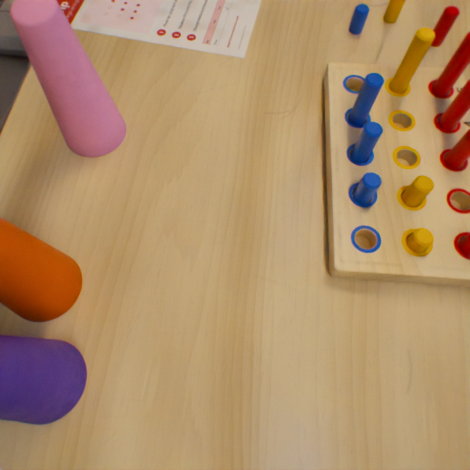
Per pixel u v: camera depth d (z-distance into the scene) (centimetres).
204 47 54.8
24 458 34.9
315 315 39.9
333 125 46.0
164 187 45.9
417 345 38.6
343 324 39.5
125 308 40.2
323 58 53.9
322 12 57.6
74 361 36.0
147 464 34.7
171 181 46.2
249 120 49.7
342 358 38.2
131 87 52.0
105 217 44.4
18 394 28.1
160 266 42.0
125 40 55.4
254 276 41.5
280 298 40.6
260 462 34.7
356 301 40.4
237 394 36.9
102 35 55.8
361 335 39.0
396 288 41.0
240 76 52.7
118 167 47.0
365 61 53.7
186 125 49.5
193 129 49.2
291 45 54.9
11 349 27.6
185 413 36.3
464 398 36.7
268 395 36.9
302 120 49.7
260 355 38.3
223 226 43.9
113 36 55.8
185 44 55.0
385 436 35.5
